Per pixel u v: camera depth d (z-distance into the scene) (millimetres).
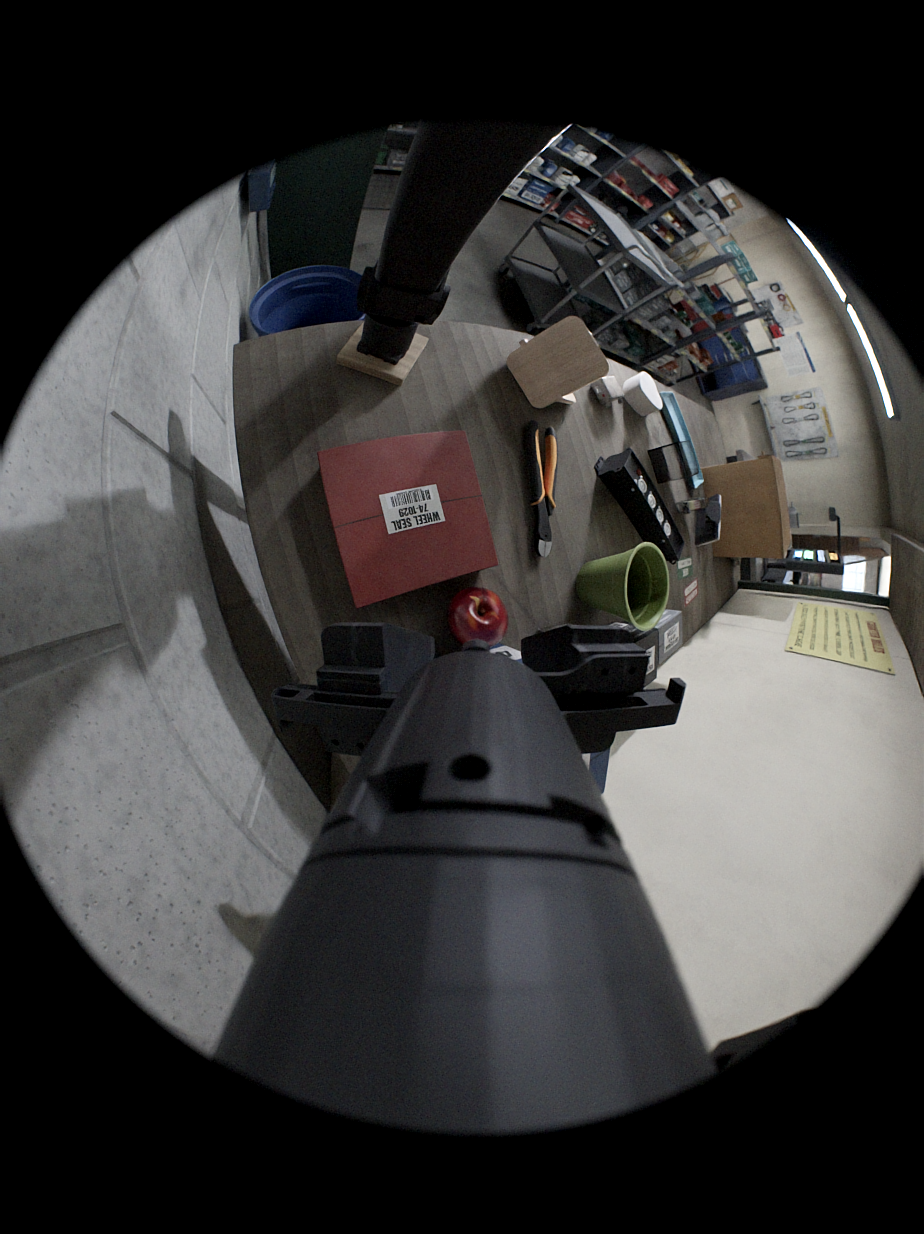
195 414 226
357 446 228
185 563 215
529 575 380
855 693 221
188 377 180
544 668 140
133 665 111
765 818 183
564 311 1137
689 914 139
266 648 430
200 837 111
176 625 182
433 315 169
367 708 94
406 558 268
